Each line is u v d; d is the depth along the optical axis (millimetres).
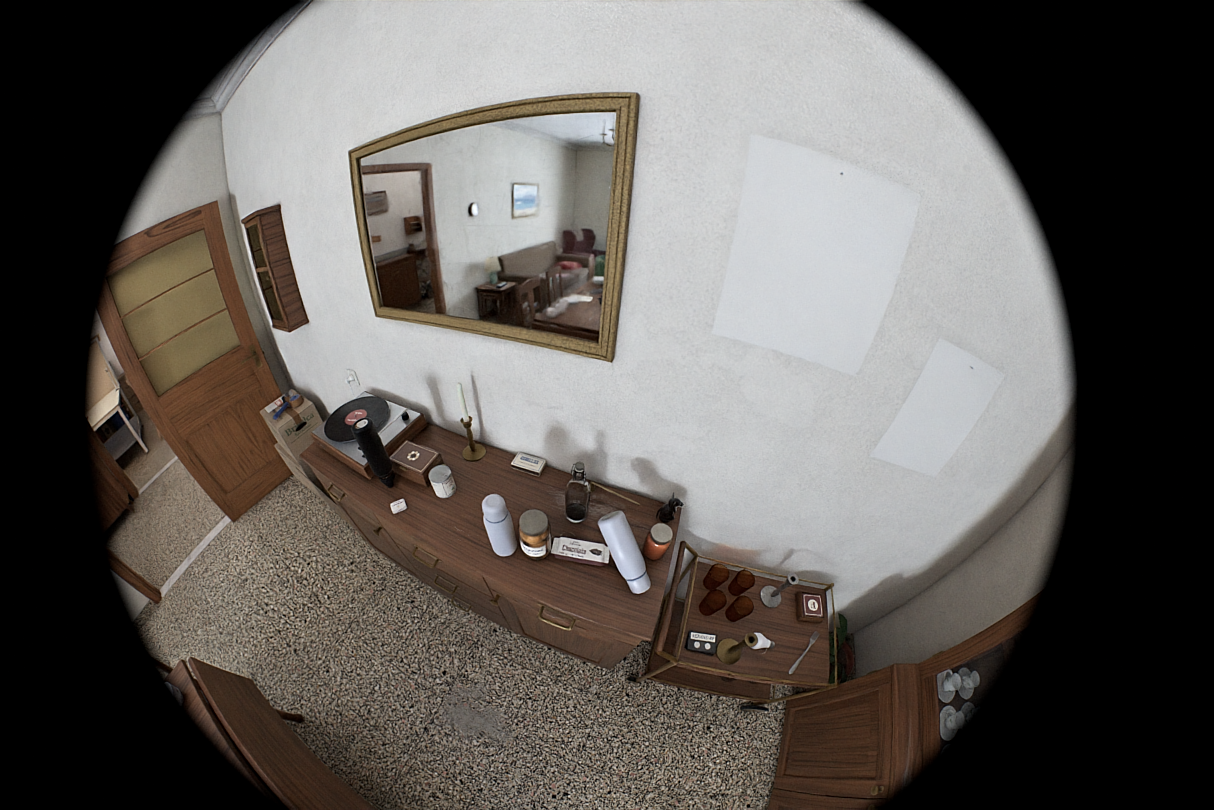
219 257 996
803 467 749
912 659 668
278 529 1521
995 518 500
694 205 519
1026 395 323
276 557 1366
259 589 1168
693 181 492
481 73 454
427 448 1043
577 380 868
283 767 307
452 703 1006
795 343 591
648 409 837
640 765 833
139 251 512
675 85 387
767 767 737
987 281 298
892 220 364
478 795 682
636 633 673
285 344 1531
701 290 614
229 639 857
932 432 526
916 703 387
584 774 804
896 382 522
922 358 464
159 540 1057
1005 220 209
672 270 612
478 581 891
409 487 987
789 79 302
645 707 1053
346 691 919
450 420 1203
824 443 686
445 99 509
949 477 548
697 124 422
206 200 827
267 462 1684
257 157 747
